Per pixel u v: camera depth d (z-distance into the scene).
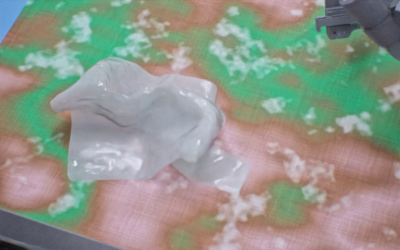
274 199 1.253
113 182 1.270
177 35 1.422
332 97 1.351
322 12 1.448
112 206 1.248
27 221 0.441
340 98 1.350
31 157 1.294
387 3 1.097
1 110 1.342
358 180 1.267
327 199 1.252
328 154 1.294
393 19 1.099
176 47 1.408
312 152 1.296
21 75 1.379
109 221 1.235
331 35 1.237
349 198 1.253
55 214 1.241
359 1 1.094
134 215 1.240
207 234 1.222
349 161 1.287
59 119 1.332
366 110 1.338
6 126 1.325
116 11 1.452
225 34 1.422
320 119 1.329
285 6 1.455
